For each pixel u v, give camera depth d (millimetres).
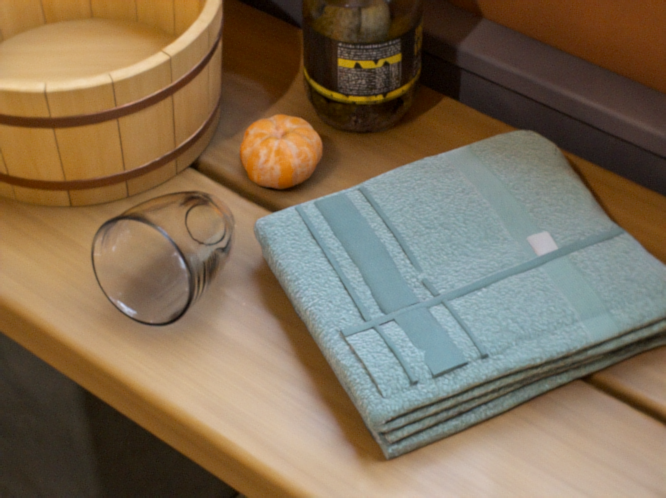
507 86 1023
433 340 808
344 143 1012
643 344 855
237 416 828
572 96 988
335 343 817
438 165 933
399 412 784
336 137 1017
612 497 783
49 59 1052
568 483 790
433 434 806
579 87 993
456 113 1037
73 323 884
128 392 854
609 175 984
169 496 1215
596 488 788
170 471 1195
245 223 950
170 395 840
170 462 1188
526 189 910
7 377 1076
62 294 902
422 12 971
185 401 836
